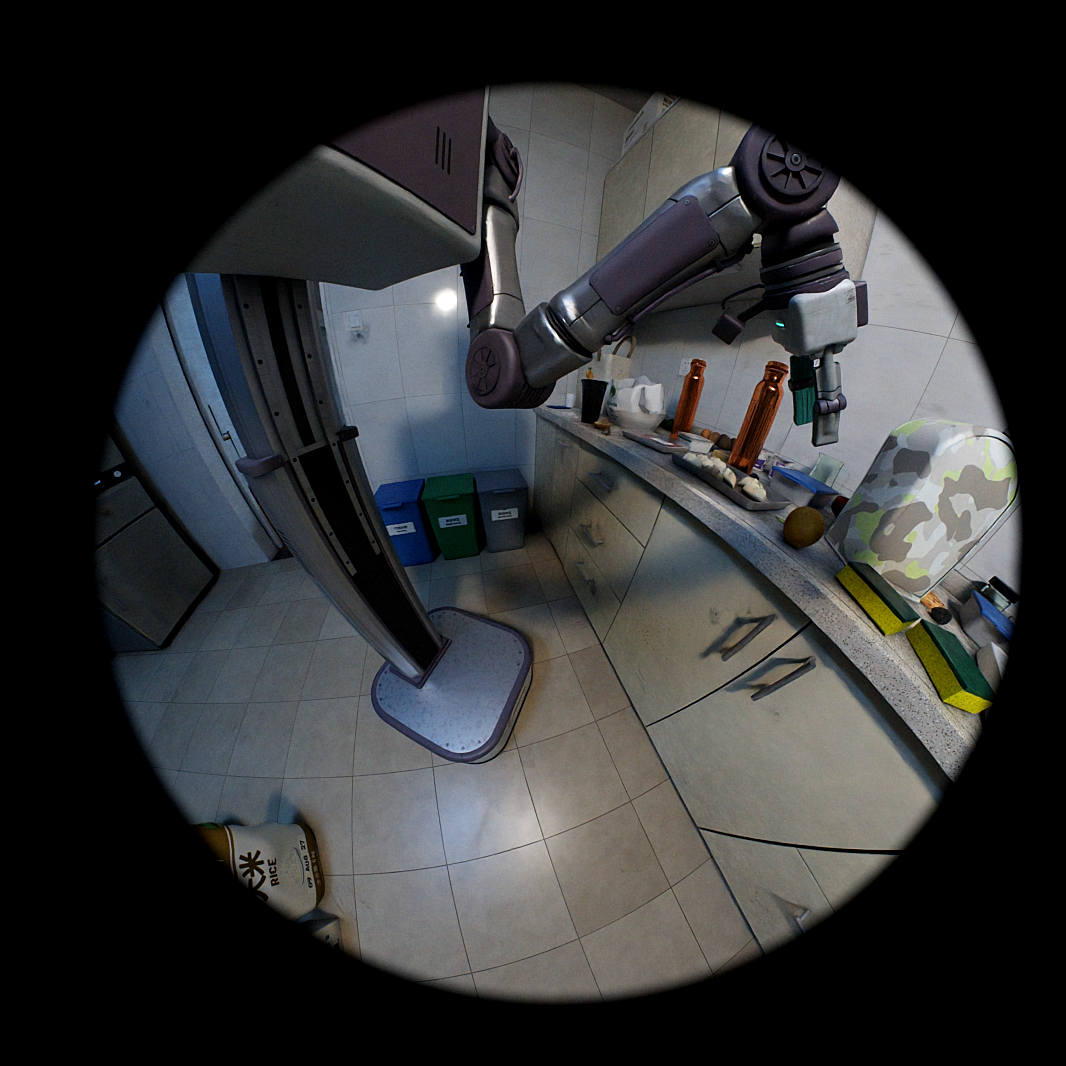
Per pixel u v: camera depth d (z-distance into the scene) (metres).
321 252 0.088
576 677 0.872
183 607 0.592
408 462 1.180
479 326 0.216
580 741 0.677
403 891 0.255
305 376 0.180
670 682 0.519
